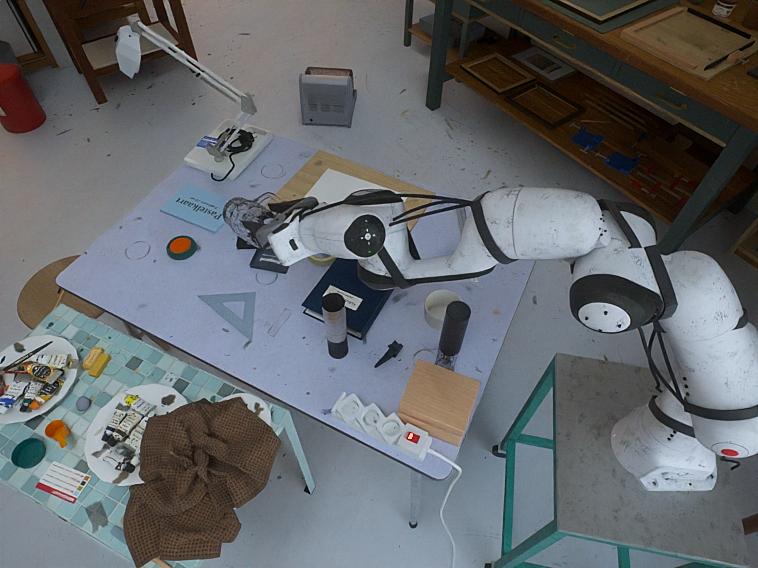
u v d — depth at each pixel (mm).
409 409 1065
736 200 2462
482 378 1221
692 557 974
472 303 1357
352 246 773
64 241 2445
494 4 2360
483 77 2932
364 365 1238
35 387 1199
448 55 3315
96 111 3105
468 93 3282
